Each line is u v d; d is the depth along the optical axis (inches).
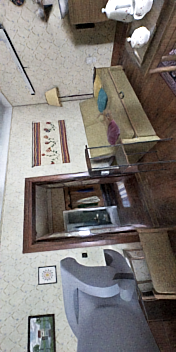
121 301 4.62
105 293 4.87
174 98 48.20
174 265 27.82
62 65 94.18
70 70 98.13
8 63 89.53
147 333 3.74
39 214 157.93
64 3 58.60
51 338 58.61
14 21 70.37
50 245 74.47
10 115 120.73
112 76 76.72
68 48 84.59
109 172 56.05
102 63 95.55
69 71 98.77
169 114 52.17
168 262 28.17
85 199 186.61
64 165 95.97
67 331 59.57
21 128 113.25
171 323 46.83
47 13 68.73
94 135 85.79
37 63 91.30
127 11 27.42
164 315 49.32
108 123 73.39
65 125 112.27
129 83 75.52
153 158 69.54
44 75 99.81
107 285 5.04
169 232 67.19
